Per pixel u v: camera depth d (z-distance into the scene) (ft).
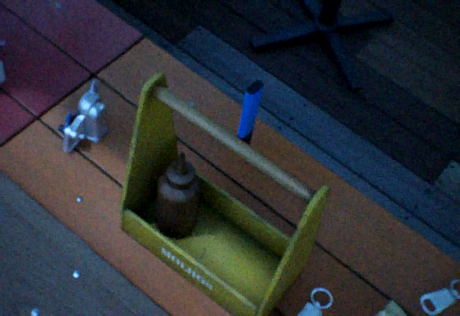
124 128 4.018
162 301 3.487
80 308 3.248
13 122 3.950
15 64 4.172
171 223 3.523
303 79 8.536
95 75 4.234
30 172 3.791
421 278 3.726
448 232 7.607
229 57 8.583
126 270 3.553
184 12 8.907
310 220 2.857
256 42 8.627
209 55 8.562
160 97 2.980
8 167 3.792
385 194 7.789
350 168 7.910
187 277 3.529
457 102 8.629
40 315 3.208
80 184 3.788
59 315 3.218
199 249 3.635
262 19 8.996
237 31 8.833
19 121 3.959
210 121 2.923
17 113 3.986
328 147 8.029
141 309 3.280
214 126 2.911
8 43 4.251
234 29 8.846
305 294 3.598
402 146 8.164
